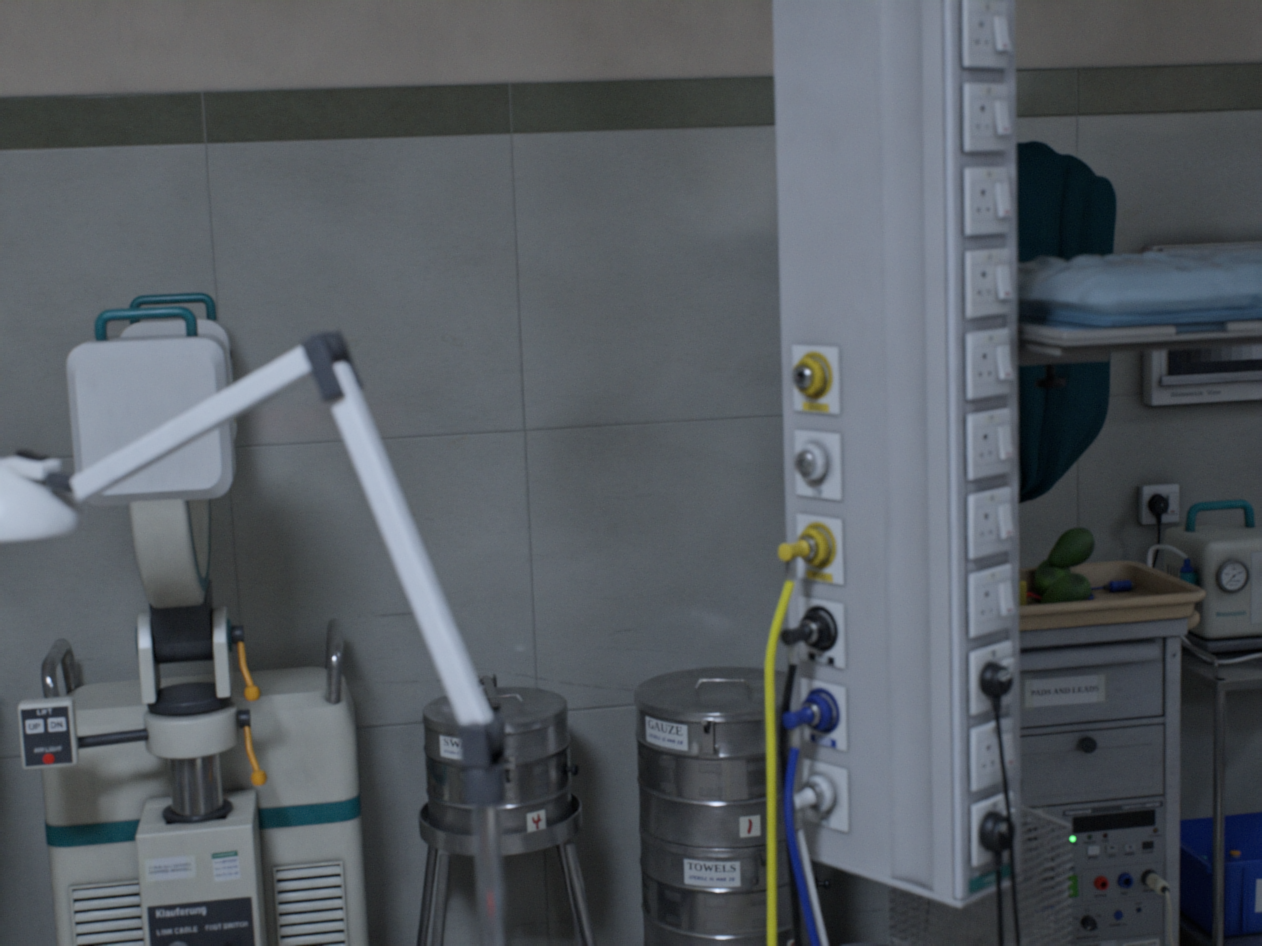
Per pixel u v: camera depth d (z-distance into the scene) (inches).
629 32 143.16
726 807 134.79
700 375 147.69
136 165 138.08
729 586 150.57
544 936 152.08
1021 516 154.05
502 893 71.98
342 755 133.57
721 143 145.36
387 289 142.52
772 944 99.60
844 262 94.56
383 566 145.49
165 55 137.56
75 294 138.63
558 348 145.43
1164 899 130.04
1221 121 152.18
